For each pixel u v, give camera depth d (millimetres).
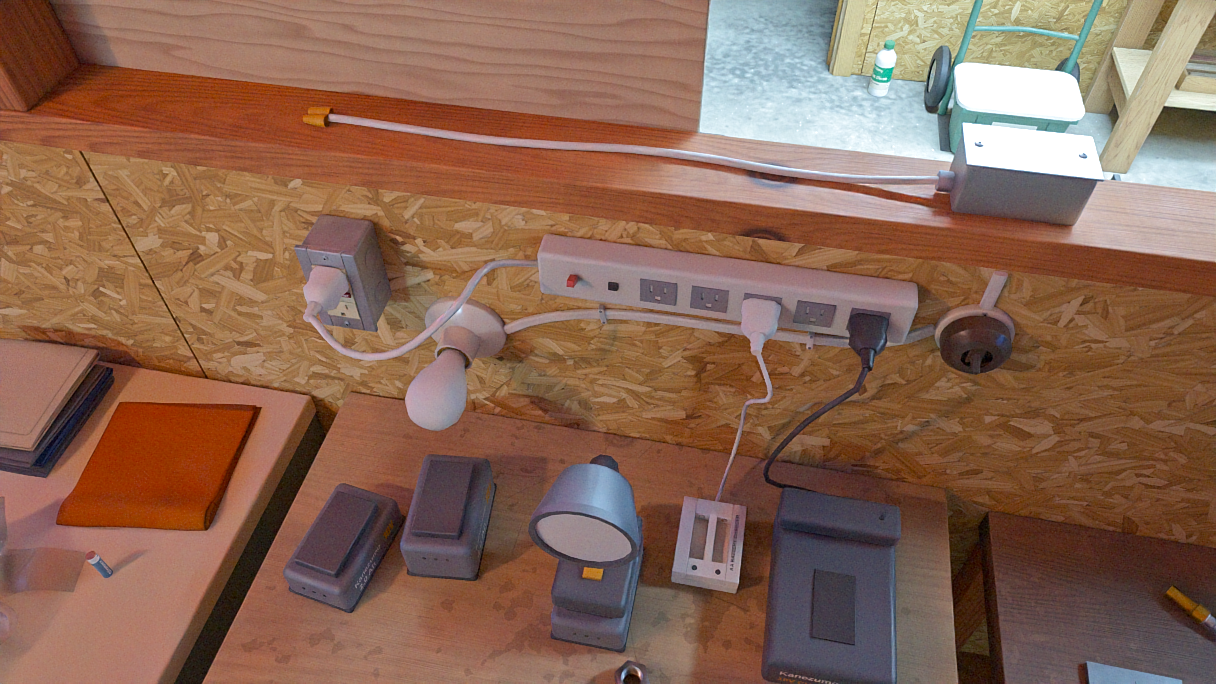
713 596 901
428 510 885
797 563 870
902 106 2997
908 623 880
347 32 808
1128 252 703
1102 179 680
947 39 2960
